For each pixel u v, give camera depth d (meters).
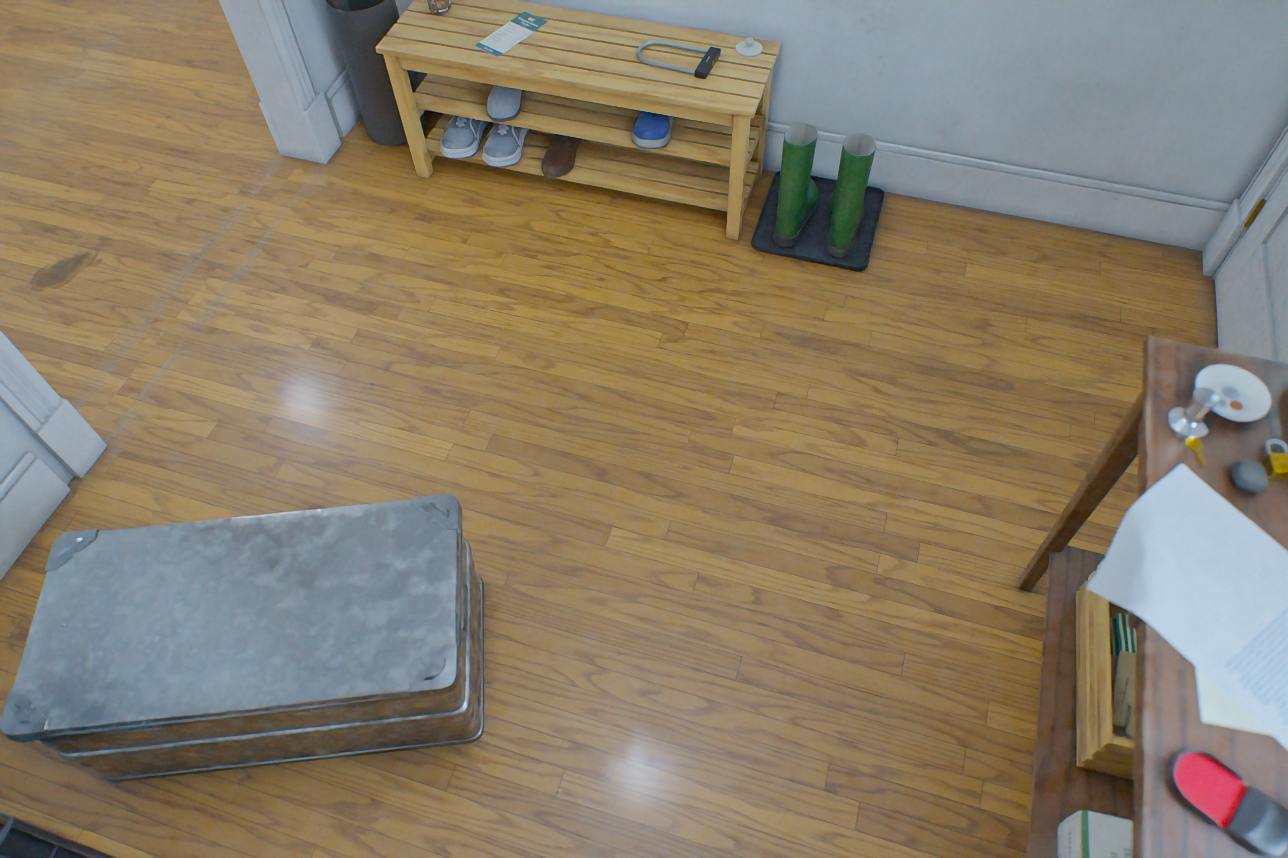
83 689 1.660
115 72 3.352
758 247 2.741
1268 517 1.305
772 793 1.869
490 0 2.733
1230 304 2.488
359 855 1.816
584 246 2.784
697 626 2.078
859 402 2.428
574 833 1.832
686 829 1.833
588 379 2.490
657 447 2.359
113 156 3.076
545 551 2.195
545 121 2.734
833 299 2.640
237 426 2.424
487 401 2.455
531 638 2.070
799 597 2.114
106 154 3.082
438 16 2.690
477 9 2.707
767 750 1.918
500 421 2.416
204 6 3.593
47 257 2.804
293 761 1.915
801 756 1.910
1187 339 2.530
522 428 2.402
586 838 1.827
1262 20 2.195
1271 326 2.225
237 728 1.736
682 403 2.438
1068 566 1.925
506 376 2.502
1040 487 2.269
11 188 2.993
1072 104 2.505
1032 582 2.076
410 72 2.936
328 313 2.648
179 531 1.844
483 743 1.938
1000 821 1.829
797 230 2.733
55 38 3.489
